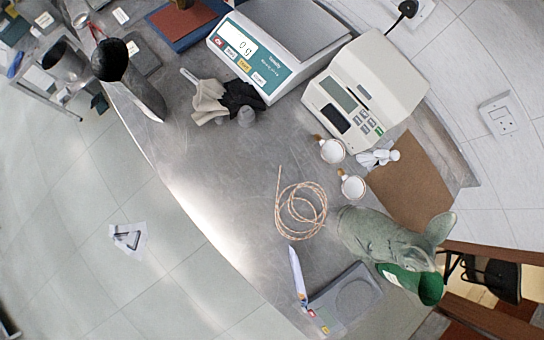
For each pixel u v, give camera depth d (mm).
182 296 1198
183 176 472
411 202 486
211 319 1176
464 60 314
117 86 307
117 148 1366
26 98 1402
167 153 480
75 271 1157
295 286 436
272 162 489
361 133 403
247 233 456
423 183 499
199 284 1224
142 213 1292
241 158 487
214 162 482
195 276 1234
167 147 483
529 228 317
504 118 275
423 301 288
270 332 1176
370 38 380
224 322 1177
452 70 358
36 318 997
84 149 1348
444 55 352
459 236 652
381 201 482
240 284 1240
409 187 494
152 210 1301
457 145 444
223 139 494
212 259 1264
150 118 476
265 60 458
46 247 1164
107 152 1356
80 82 1204
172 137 488
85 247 1206
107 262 1201
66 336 1008
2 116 1346
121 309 1135
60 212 1237
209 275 1241
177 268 1236
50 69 954
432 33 342
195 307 1188
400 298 1249
